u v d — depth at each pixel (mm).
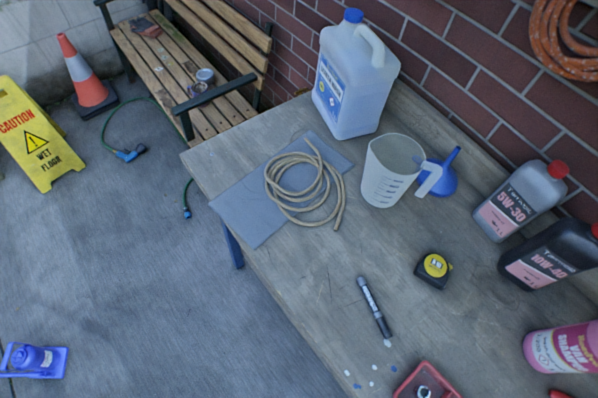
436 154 866
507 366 596
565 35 458
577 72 455
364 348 610
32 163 1582
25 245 1545
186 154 822
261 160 823
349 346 611
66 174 1779
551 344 543
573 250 522
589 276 649
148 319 1412
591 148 555
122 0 1862
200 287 1504
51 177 1691
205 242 1619
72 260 1524
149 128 1978
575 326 513
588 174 581
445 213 773
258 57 1279
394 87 875
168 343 1366
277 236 721
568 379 585
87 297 1439
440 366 595
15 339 1316
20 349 1103
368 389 571
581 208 623
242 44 1329
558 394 558
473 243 735
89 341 1340
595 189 583
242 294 1499
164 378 1291
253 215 742
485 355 606
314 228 736
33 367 1130
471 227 756
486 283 685
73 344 1327
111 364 1301
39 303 1404
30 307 1392
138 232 1624
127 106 2070
